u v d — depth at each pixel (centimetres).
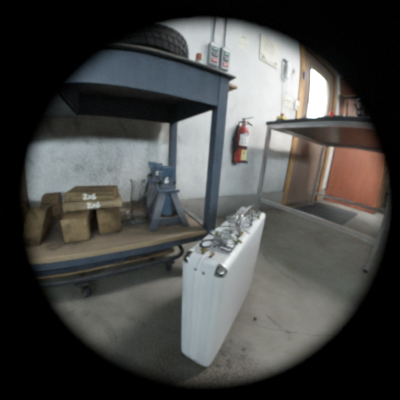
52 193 79.8
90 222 61.9
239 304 55.0
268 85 143.9
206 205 72.4
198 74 52.0
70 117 80.3
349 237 128.5
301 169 211.8
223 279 29.1
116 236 62.0
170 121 102.7
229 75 55.3
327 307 60.5
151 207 82.2
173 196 73.6
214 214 73.0
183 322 37.5
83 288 56.7
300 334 49.8
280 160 182.4
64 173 87.0
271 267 87.4
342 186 242.3
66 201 57.8
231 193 158.3
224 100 59.5
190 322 36.2
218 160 65.9
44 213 56.2
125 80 42.2
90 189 64.1
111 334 45.8
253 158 159.9
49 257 44.2
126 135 99.1
